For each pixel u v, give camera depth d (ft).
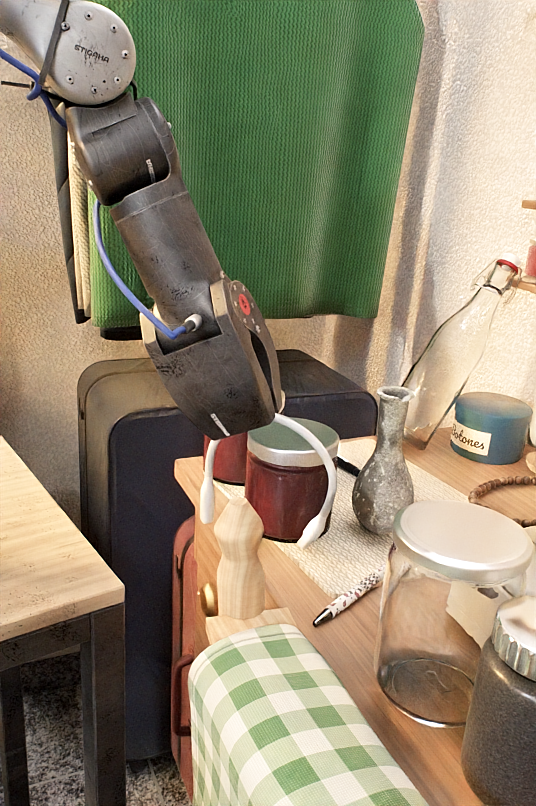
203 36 2.818
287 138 3.064
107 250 2.906
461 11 3.312
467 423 2.843
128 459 3.491
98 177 1.773
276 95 2.987
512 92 3.064
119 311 3.008
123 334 3.590
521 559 1.379
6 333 3.961
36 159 3.725
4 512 2.202
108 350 4.229
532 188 3.005
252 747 1.263
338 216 3.388
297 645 1.513
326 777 1.187
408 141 3.765
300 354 4.505
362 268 3.456
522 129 3.029
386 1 3.055
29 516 2.189
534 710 1.203
